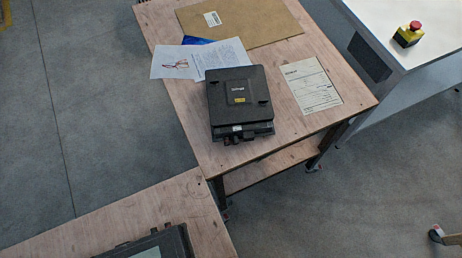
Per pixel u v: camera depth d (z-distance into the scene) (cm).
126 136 171.6
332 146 170.9
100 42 204.5
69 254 67.2
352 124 144.6
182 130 174.0
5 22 211.6
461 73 168.5
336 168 164.7
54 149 167.0
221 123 79.3
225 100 82.4
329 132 115.2
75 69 193.4
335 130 110.2
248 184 122.7
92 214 71.4
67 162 163.6
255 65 88.7
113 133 172.3
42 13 216.6
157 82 189.7
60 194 155.3
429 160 167.9
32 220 149.0
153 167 163.1
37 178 159.1
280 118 87.0
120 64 195.9
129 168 162.6
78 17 215.3
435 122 179.6
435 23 110.2
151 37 100.9
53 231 69.5
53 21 213.0
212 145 82.6
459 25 109.9
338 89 92.2
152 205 72.7
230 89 83.6
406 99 159.5
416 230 150.0
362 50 163.3
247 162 81.5
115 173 161.1
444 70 169.2
